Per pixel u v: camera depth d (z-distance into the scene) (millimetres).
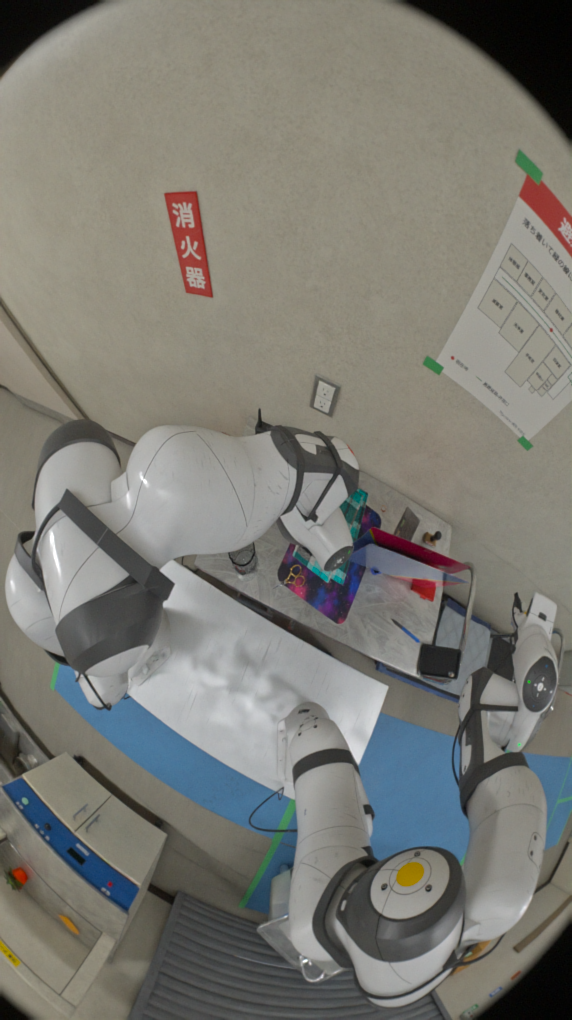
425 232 265
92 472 229
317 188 293
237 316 616
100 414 1635
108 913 588
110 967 452
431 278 322
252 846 1325
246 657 789
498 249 199
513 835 101
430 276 321
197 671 785
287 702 757
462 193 174
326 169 259
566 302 150
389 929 86
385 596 830
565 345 200
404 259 325
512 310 253
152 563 237
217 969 699
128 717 1525
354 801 314
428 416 575
